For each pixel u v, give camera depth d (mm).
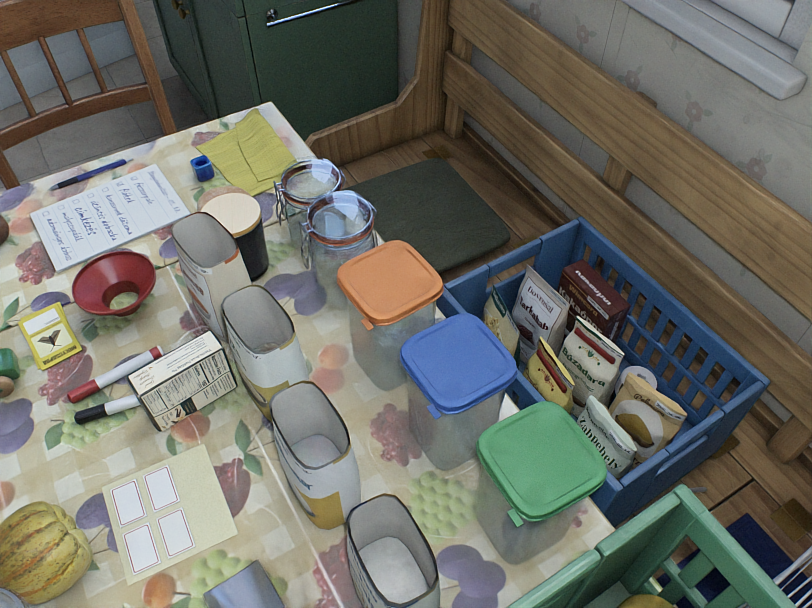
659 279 1179
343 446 723
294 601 689
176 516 744
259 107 1227
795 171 927
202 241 871
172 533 732
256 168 1111
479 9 1334
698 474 1090
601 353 1018
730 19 936
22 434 807
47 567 636
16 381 855
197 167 1071
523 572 709
